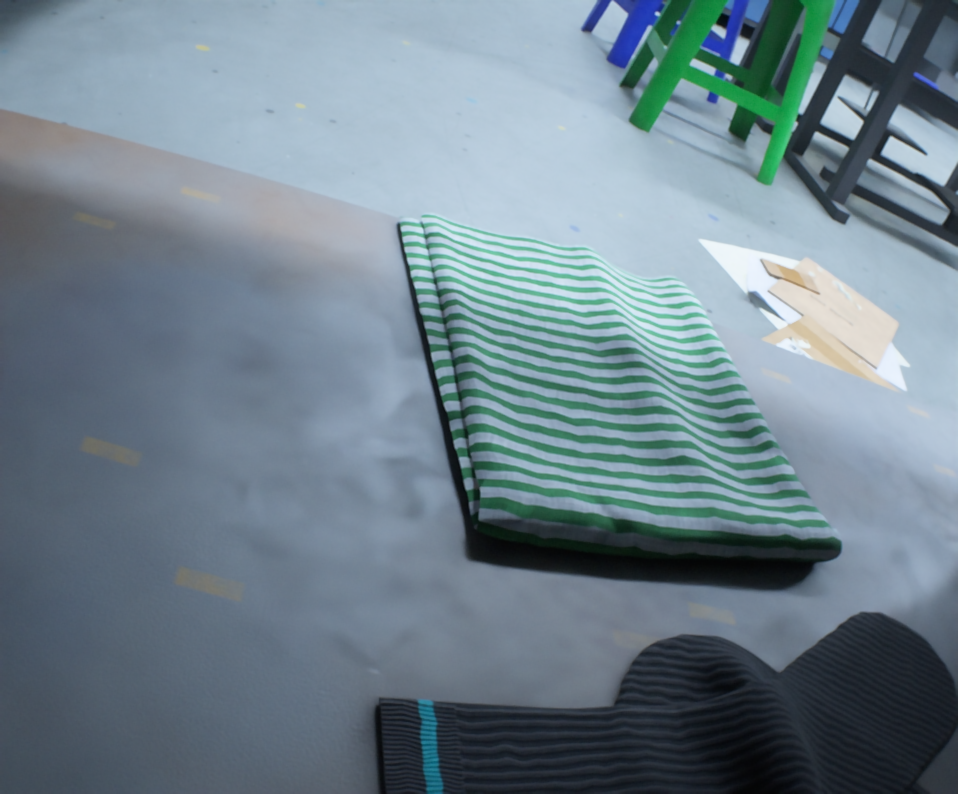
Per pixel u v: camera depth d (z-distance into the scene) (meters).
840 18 3.918
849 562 0.525
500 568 0.418
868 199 2.045
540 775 0.328
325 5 1.762
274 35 1.488
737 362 0.682
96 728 0.279
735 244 1.455
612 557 0.452
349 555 0.391
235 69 1.292
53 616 0.307
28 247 0.475
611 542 0.443
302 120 1.213
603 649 0.399
